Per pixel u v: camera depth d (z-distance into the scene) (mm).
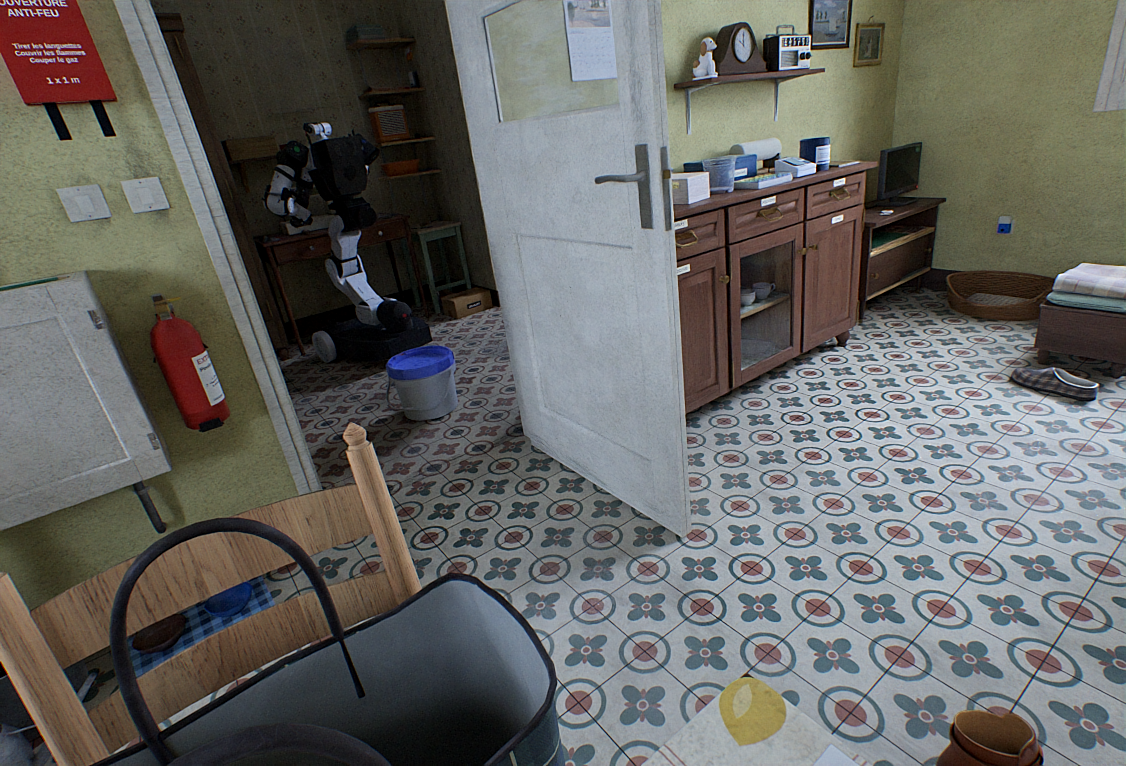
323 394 3154
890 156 3095
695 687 1288
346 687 577
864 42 3041
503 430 2524
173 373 1465
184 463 1636
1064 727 1123
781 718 436
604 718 1246
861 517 1736
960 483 1826
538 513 1949
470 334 3810
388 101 4111
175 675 600
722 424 2347
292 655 536
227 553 615
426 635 612
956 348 2739
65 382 1299
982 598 1416
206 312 1577
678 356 1524
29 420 1279
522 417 2421
